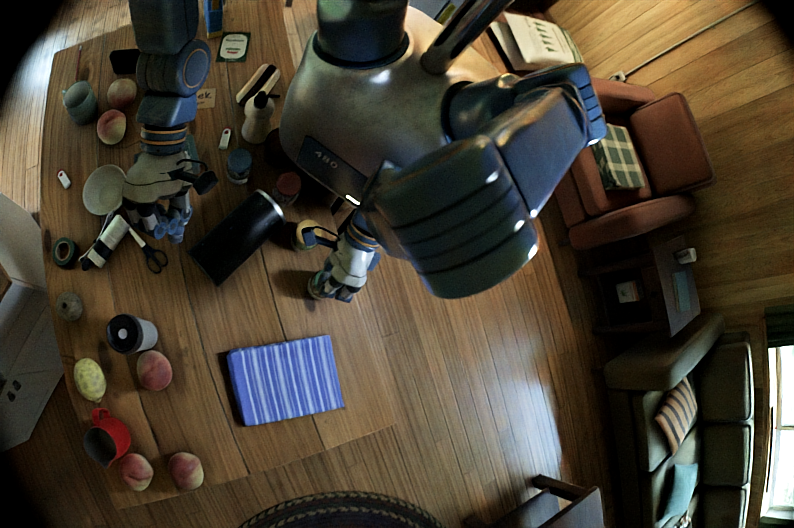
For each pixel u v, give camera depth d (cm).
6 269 56.8
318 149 64.2
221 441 76.2
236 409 78.8
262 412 79.8
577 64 43.8
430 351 179.6
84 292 67.4
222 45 86.2
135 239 74.0
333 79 54.2
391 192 25.4
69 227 66.8
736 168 170.2
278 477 145.3
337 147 61.4
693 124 167.2
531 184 30.2
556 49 214.6
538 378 201.9
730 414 177.8
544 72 45.3
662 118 178.9
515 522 169.8
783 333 155.6
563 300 215.5
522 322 202.0
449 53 54.7
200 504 129.7
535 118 32.6
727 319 198.9
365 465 160.6
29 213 111.4
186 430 73.4
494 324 194.9
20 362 74.3
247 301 83.2
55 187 65.4
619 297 213.7
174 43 29.7
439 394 178.5
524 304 203.9
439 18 132.6
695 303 182.6
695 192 201.9
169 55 31.3
